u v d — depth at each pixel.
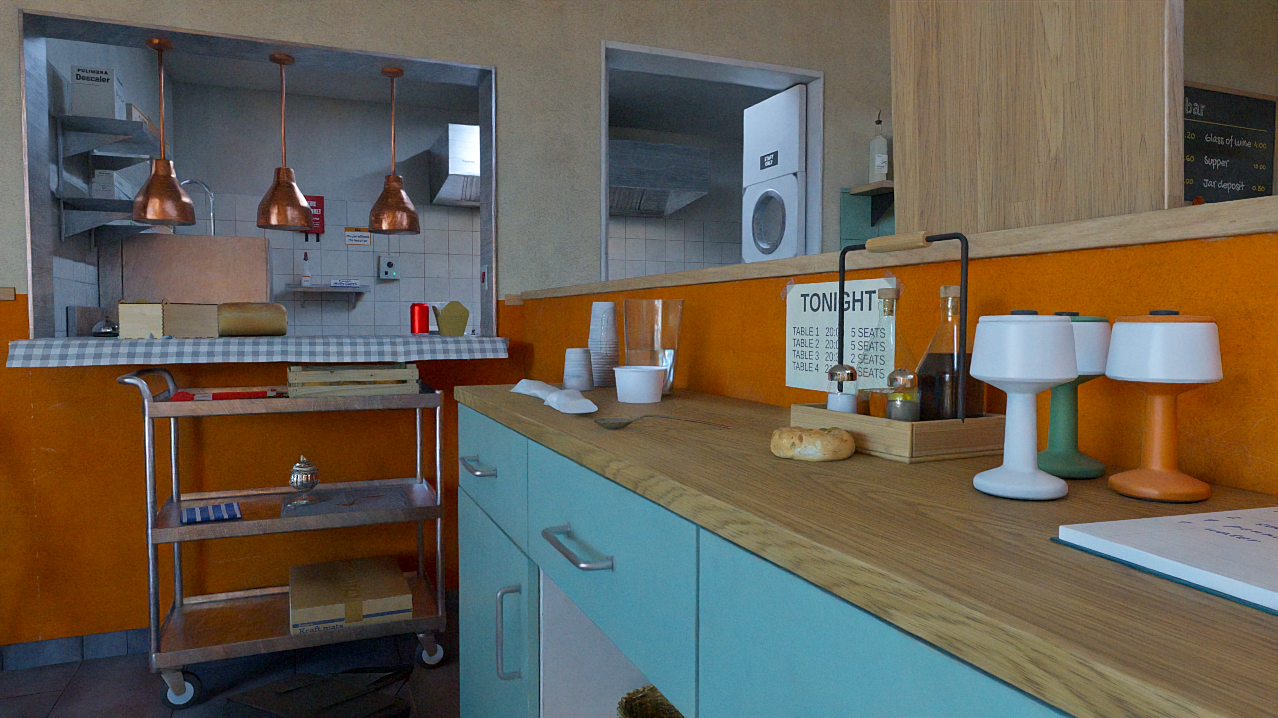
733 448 0.916
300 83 5.997
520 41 2.918
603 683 1.288
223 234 6.128
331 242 6.425
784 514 0.604
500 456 1.399
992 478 0.668
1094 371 0.723
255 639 2.261
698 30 3.188
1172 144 0.880
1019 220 1.062
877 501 0.648
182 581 2.526
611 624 0.905
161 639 2.256
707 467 0.797
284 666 2.438
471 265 6.861
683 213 7.603
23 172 2.371
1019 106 1.050
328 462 2.733
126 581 2.521
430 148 6.616
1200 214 0.724
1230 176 4.443
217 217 6.107
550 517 1.121
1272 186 4.587
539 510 1.173
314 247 6.379
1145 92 0.895
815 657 0.543
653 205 7.327
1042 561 0.487
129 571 2.523
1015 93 1.054
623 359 2.057
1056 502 0.646
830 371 0.961
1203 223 0.721
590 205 3.049
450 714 2.143
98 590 2.493
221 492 2.564
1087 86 0.959
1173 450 0.658
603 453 0.902
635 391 1.420
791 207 3.538
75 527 2.462
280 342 2.459
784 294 1.369
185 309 2.478
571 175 3.015
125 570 2.519
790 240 3.550
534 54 2.940
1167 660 0.345
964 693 0.421
